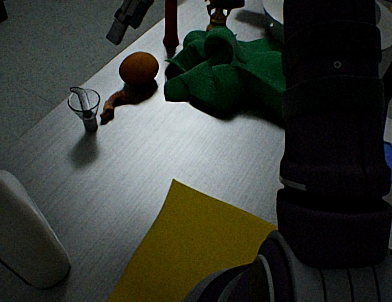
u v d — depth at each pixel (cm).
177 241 46.1
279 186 52.6
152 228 47.0
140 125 58.2
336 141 14.8
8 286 41.1
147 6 40.4
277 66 64.6
